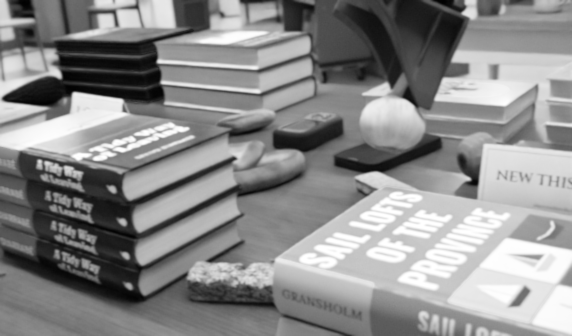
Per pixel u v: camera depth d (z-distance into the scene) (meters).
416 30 0.583
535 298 0.407
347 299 0.447
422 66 0.582
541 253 0.459
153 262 0.615
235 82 1.204
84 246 0.638
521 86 1.023
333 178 0.875
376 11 0.580
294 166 0.874
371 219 0.532
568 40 2.120
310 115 1.062
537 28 2.101
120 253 0.606
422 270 0.449
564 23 2.052
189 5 7.237
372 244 0.491
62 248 0.668
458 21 0.578
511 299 0.408
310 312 0.470
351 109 1.187
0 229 0.729
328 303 0.457
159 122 0.721
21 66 6.677
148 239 0.610
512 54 2.233
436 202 0.553
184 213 0.638
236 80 1.202
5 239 0.723
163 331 0.567
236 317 0.579
